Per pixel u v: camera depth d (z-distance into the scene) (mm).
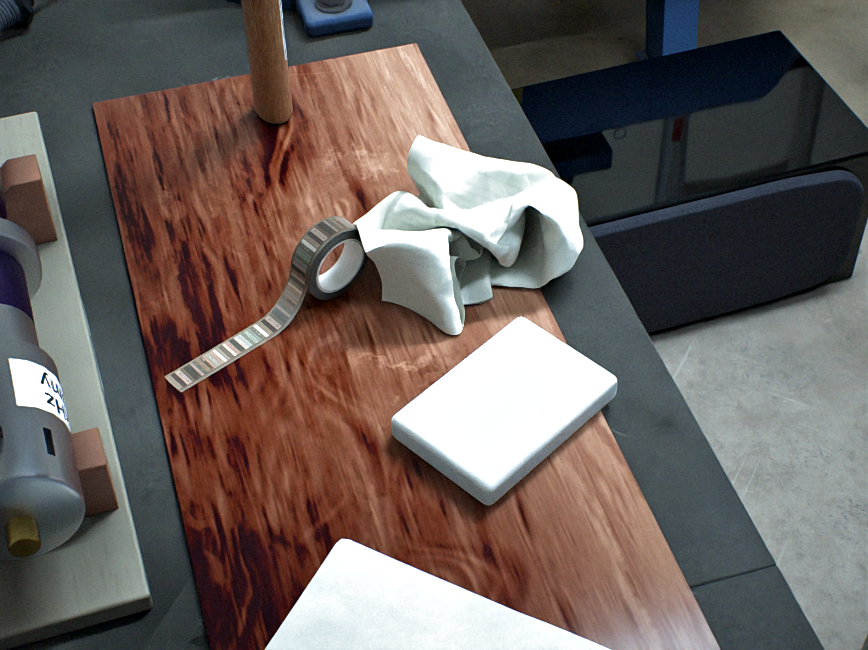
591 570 663
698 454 716
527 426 703
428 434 700
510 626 642
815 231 1902
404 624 644
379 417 730
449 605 650
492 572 663
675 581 659
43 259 804
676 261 1850
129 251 819
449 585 658
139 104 915
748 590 660
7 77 945
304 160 874
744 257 1890
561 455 711
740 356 1926
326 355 760
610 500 691
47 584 653
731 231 1845
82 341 759
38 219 800
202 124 900
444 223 763
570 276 806
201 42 969
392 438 720
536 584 659
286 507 691
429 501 692
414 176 811
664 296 1891
